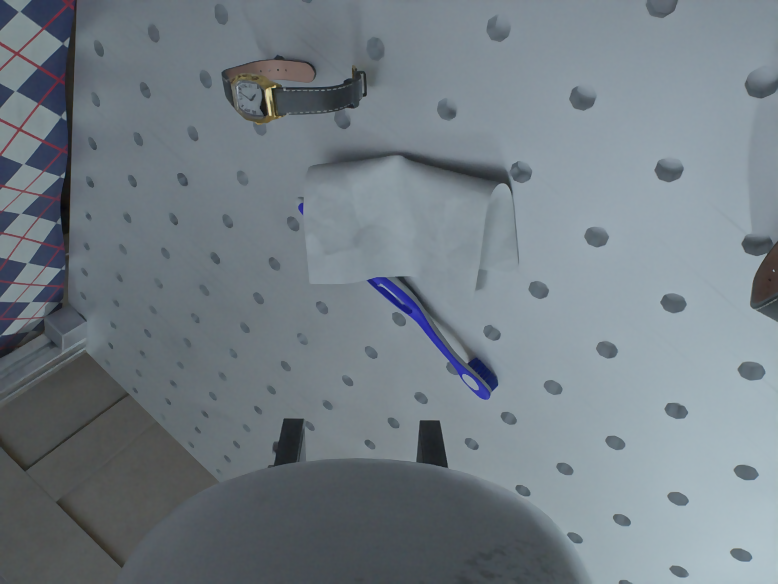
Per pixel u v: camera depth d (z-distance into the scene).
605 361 0.334
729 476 0.328
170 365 0.654
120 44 0.421
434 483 0.079
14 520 1.045
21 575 0.998
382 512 0.071
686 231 0.272
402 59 0.306
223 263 0.493
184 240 0.507
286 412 0.565
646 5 0.235
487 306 0.361
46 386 1.228
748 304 0.273
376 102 0.328
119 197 0.530
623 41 0.245
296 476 0.079
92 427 1.202
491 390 0.380
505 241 0.326
